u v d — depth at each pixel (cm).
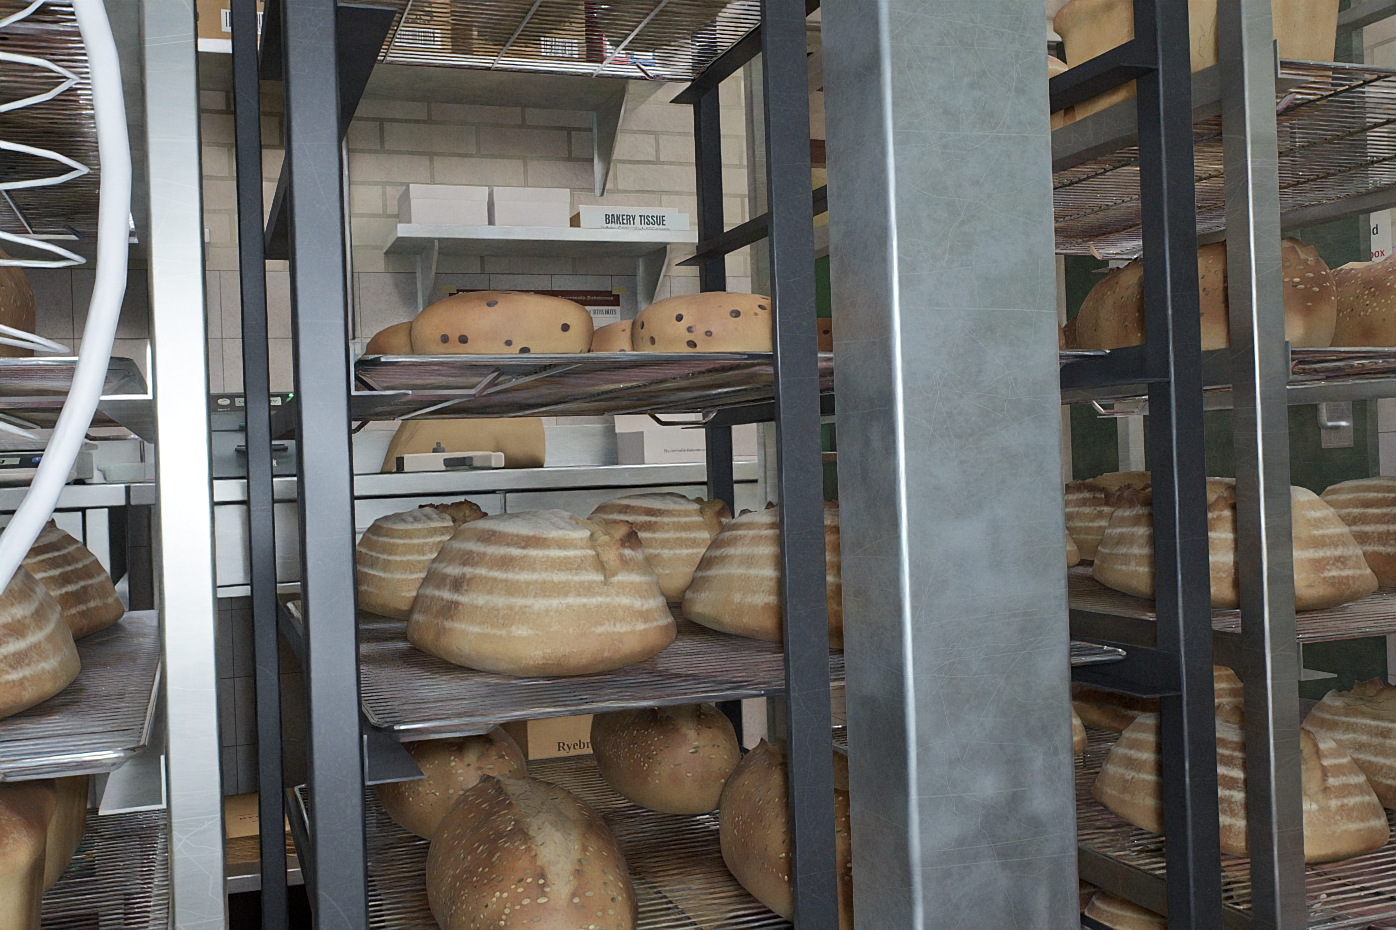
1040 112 58.4
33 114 91.0
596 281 340.0
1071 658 82.8
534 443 285.7
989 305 57.4
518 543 83.3
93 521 236.8
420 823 114.4
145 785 66.6
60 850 107.0
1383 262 116.0
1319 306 99.3
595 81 313.6
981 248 57.3
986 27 57.6
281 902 138.9
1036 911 57.7
